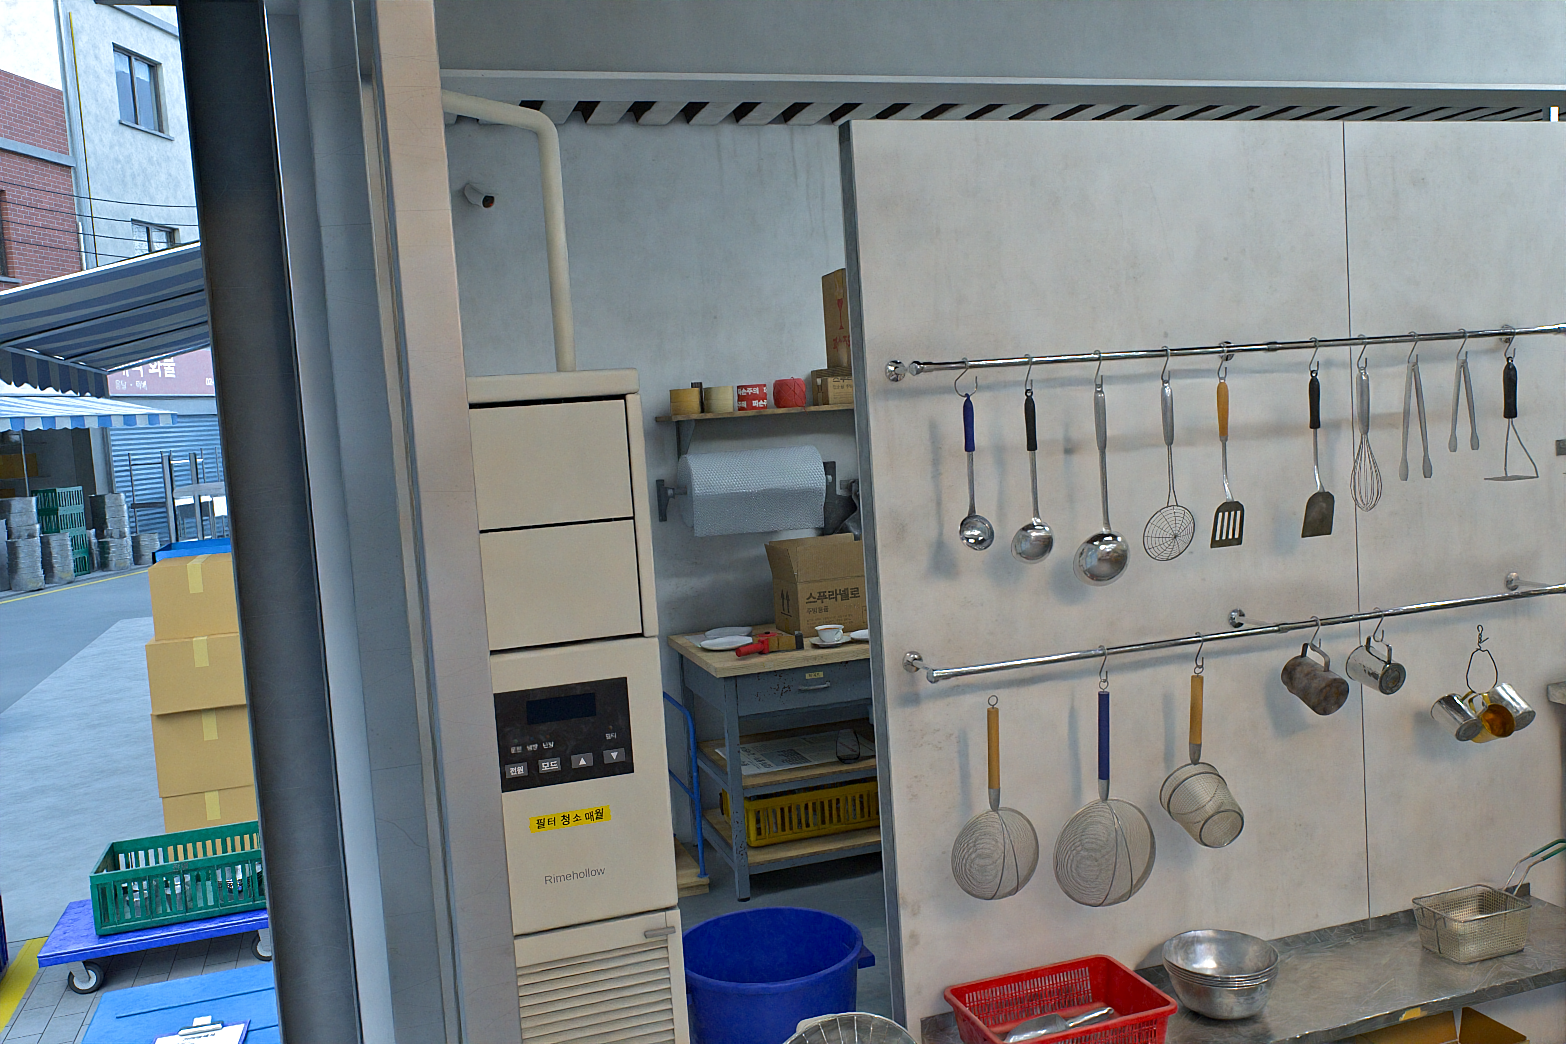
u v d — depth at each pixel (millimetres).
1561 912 2989
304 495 1740
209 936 4112
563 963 2515
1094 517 2682
